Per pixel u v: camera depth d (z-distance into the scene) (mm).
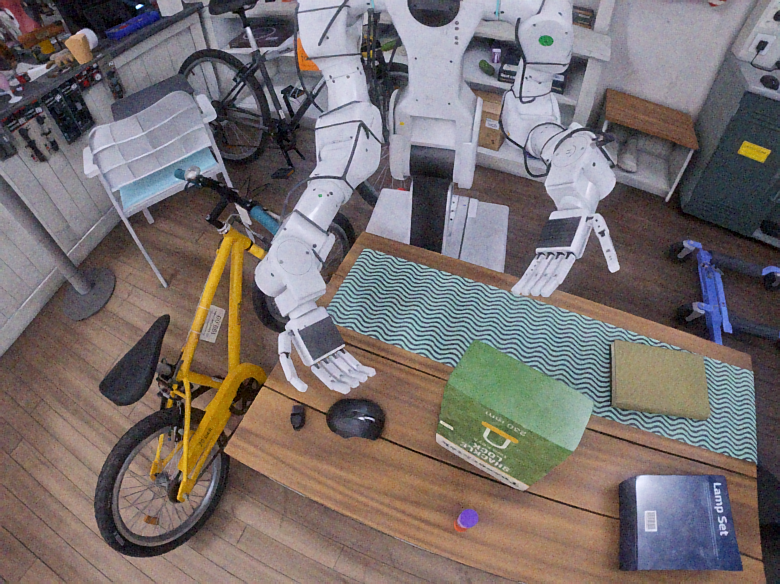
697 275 1835
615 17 1825
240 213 1183
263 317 1424
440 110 906
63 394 1495
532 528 615
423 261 964
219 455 1253
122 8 1861
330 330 725
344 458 698
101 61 1625
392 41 2114
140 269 1919
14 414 1424
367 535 1223
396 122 965
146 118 1288
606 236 573
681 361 753
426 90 867
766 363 1519
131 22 1832
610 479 655
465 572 1144
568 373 784
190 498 1277
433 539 612
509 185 2230
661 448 680
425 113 923
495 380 506
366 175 851
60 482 1266
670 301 1745
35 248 1669
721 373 761
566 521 618
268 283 701
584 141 639
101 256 1986
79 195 1839
